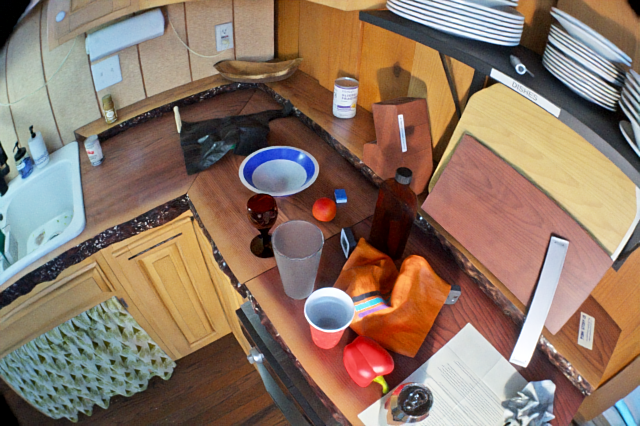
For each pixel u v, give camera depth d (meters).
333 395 0.550
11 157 0.844
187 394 1.336
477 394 0.548
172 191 0.873
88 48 0.815
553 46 0.432
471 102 0.707
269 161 0.903
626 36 0.331
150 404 1.266
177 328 1.183
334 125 1.054
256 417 1.305
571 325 0.600
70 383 0.917
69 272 0.750
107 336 1.006
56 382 0.894
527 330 0.583
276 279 0.710
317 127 1.056
